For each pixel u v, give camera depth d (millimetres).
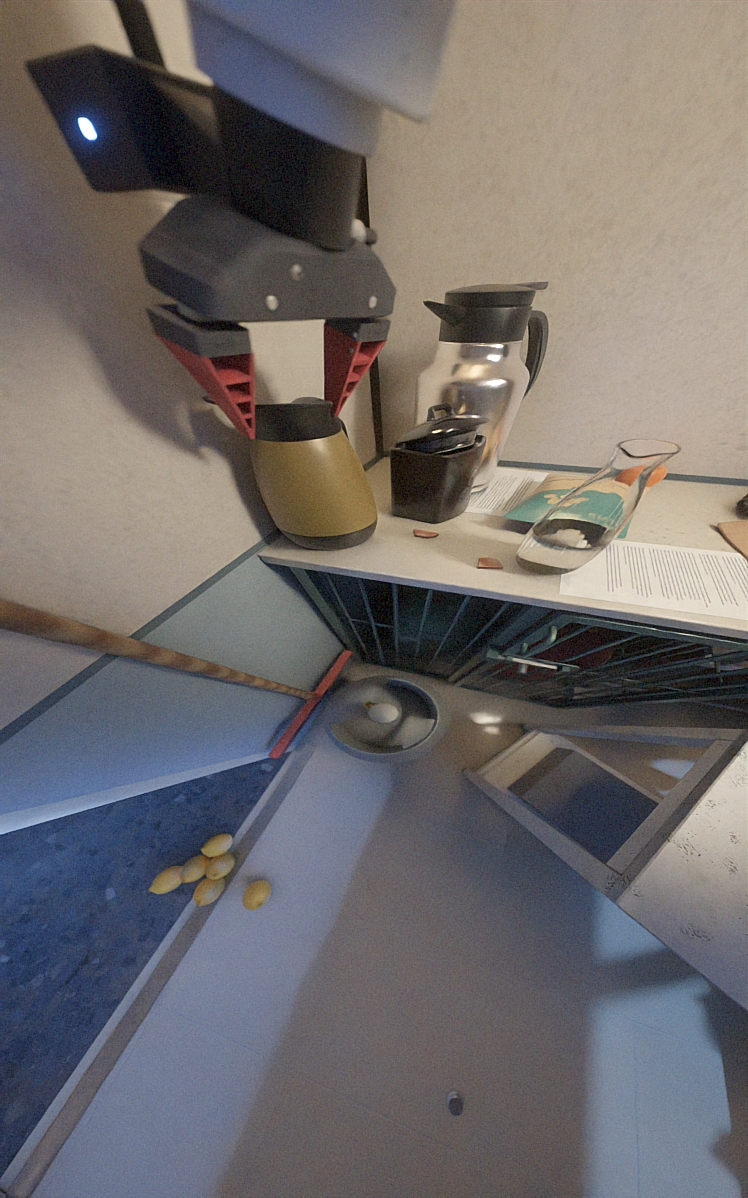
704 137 240
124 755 339
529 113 247
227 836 784
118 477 219
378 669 1155
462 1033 588
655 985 625
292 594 519
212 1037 590
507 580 344
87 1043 587
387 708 534
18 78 126
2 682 211
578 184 272
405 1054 573
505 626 488
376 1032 591
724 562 359
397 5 83
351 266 154
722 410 406
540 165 267
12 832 821
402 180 292
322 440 251
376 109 108
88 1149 514
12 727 228
